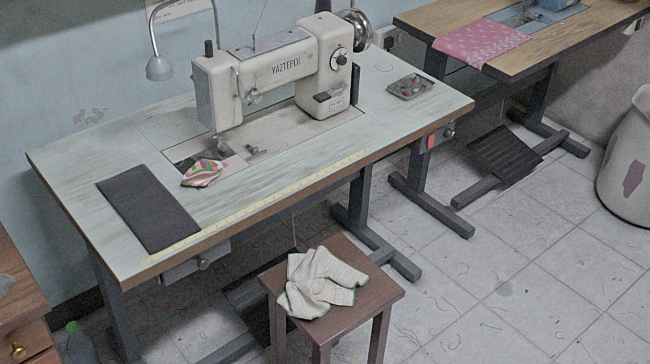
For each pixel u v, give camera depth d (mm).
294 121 1601
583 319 2075
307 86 1565
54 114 1581
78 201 1342
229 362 1910
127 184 1374
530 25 2084
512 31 2038
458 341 1994
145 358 1911
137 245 1246
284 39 1424
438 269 2233
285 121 1600
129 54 1633
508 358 1949
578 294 2159
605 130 2798
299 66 1453
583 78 2779
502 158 2531
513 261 2273
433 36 2000
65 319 1978
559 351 1974
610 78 2675
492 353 1962
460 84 2826
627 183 2342
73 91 1582
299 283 1502
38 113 1550
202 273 2186
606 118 2769
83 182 1391
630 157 2296
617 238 2382
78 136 1525
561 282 2200
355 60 1859
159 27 1650
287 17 1929
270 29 1910
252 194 1376
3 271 1182
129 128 1557
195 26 1724
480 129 2925
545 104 2828
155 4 1603
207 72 1301
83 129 1660
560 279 2211
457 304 2112
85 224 1288
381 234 2363
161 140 1522
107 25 1549
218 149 1499
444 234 2373
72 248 1847
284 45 1408
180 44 1722
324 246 1612
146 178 1392
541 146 2657
